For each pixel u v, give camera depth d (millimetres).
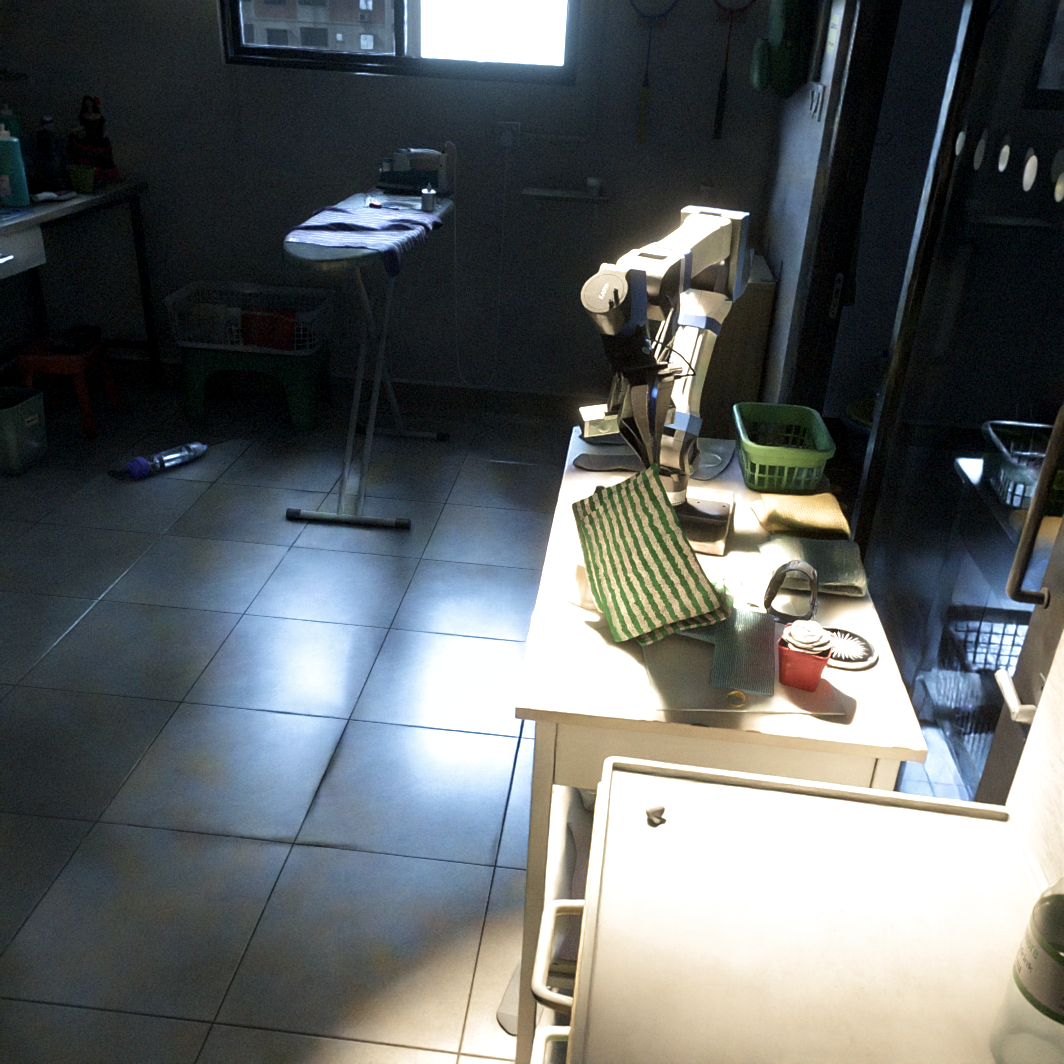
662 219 3846
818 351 2847
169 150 3931
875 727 1147
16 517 3193
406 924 1847
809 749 1131
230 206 4000
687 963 828
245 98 3817
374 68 3745
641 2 3537
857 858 942
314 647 2626
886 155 3668
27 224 3234
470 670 2567
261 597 2834
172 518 3238
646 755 1193
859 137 2596
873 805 1008
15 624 2658
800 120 3047
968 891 914
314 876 1938
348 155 3866
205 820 2057
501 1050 1635
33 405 3471
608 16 3567
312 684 2483
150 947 1780
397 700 2441
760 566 1477
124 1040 1623
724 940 850
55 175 3677
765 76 3001
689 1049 760
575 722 1149
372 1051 1623
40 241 3328
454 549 3143
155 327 4215
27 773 2158
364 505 3391
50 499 3317
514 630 2744
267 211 3993
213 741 2276
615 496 1274
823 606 1383
